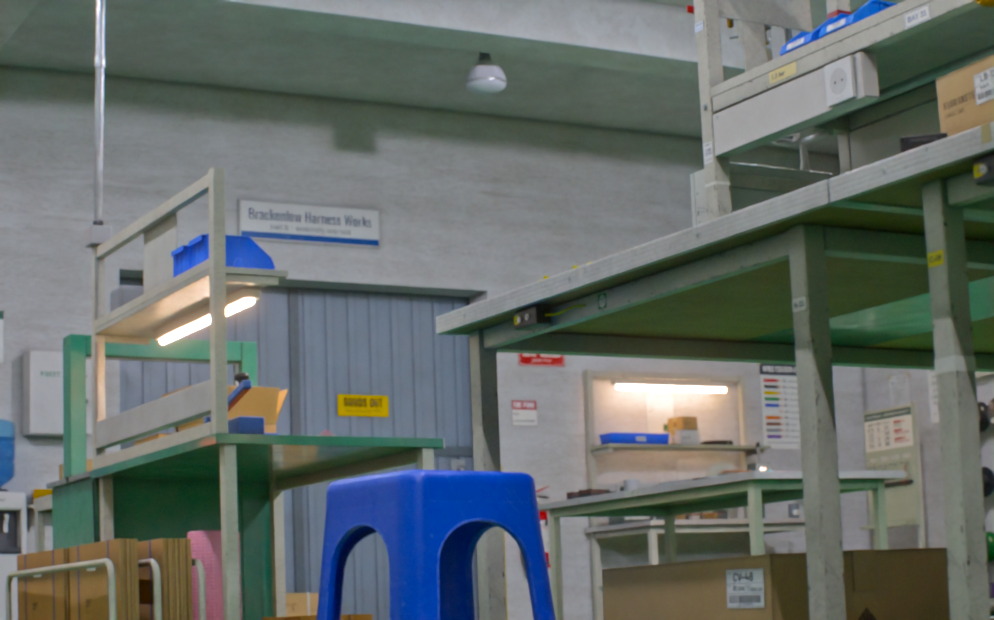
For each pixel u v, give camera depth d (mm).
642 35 9924
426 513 3006
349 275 11448
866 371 13196
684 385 12283
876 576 3014
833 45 3607
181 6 8862
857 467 13064
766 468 12172
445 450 11862
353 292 11748
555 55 9879
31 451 10331
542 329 3410
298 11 9016
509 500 3109
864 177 2534
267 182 11291
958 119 2989
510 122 12175
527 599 11656
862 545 12975
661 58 9989
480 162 12018
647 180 12611
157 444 6067
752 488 7607
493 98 11736
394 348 11818
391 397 11763
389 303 11865
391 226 11639
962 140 2363
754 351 3909
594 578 11823
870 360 4055
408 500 3007
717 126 3936
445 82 11352
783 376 12878
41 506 7806
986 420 11840
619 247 12414
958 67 3570
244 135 11270
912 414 11948
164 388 11066
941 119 3030
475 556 11855
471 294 12008
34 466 10325
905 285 3303
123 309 6462
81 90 10821
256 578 6966
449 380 11976
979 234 2870
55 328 10516
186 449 5809
